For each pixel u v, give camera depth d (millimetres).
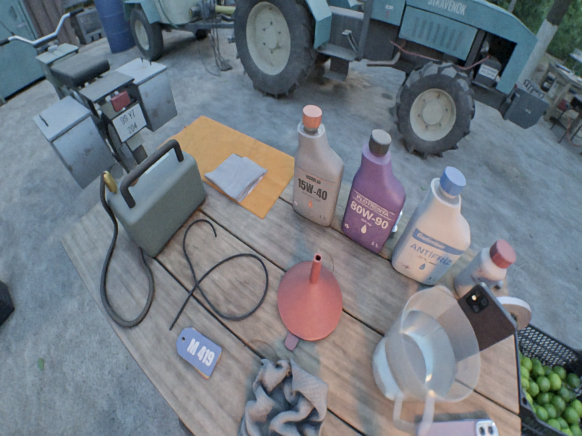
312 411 308
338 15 2195
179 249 488
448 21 1626
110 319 384
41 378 879
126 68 1319
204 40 4151
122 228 511
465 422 300
